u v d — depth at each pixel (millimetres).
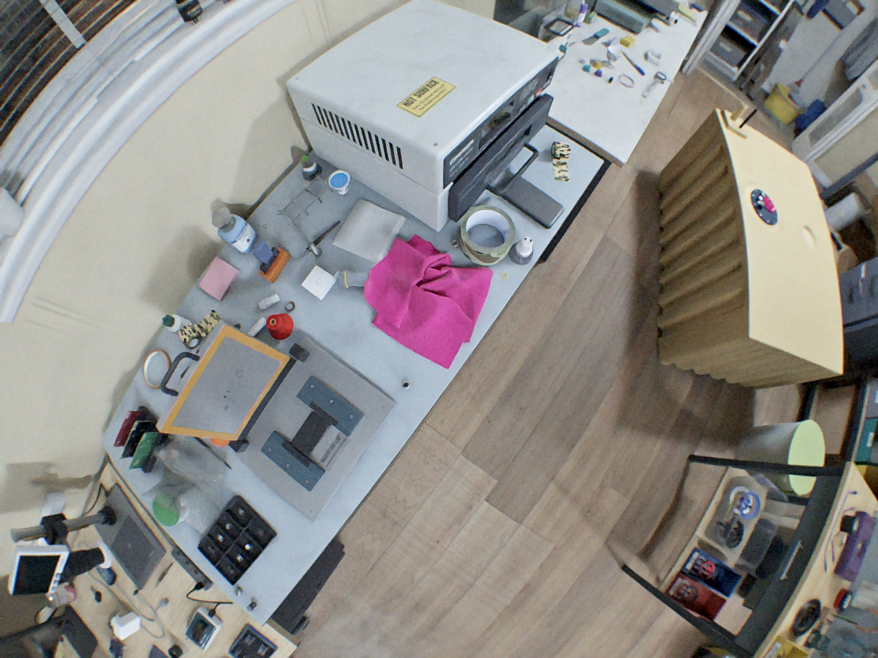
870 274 909
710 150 1148
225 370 455
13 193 257
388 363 637
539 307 1495
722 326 1009
